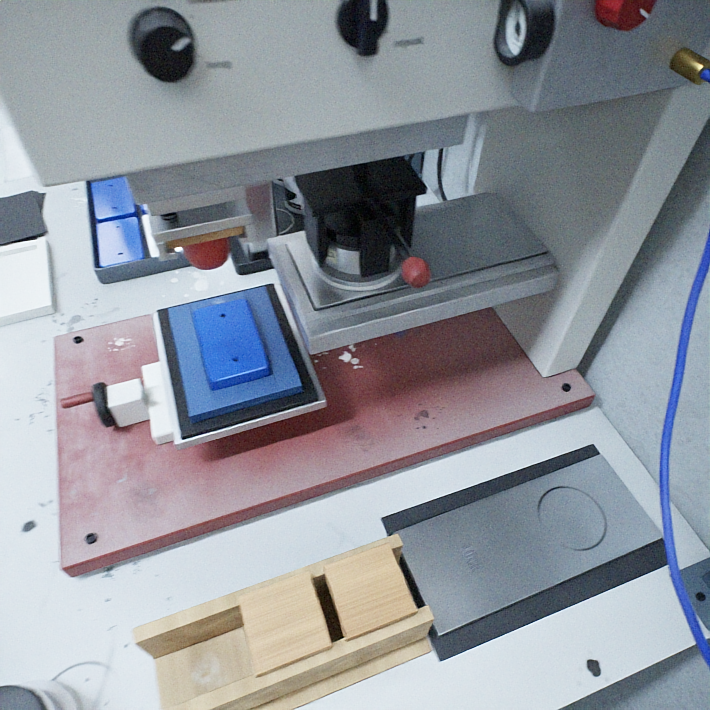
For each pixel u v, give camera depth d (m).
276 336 0.583
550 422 0.643
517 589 0.511
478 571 0.521
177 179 0.354
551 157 0.525
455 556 0.529
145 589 0.518
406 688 0.470
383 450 0.577
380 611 0.438
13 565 0.530
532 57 0.304
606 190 0.468
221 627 0.475
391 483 0.591
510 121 0.571
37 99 0.259
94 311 0.744
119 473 0.556
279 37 0.276
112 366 0.642
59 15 0.239
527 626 0.503
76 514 0.528
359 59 0.299
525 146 0.558
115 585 0.520
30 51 0.245
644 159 0.424
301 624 0.431
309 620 0.433
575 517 0.556
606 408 0.656
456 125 0.397
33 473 0.591
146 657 0.482
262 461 0.567
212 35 0.265
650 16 0.310
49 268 0.783
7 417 0.636
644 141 0.418
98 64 0.258
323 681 0.467
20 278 0.771
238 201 0.434
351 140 0.377
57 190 0.918
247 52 0.276
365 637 0.435
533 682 0.475
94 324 0.729
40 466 0.597
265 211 0.740
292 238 0.572
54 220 0.868
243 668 0.472
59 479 0.551
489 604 0.502
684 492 0.572
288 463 0.566
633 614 0.511
